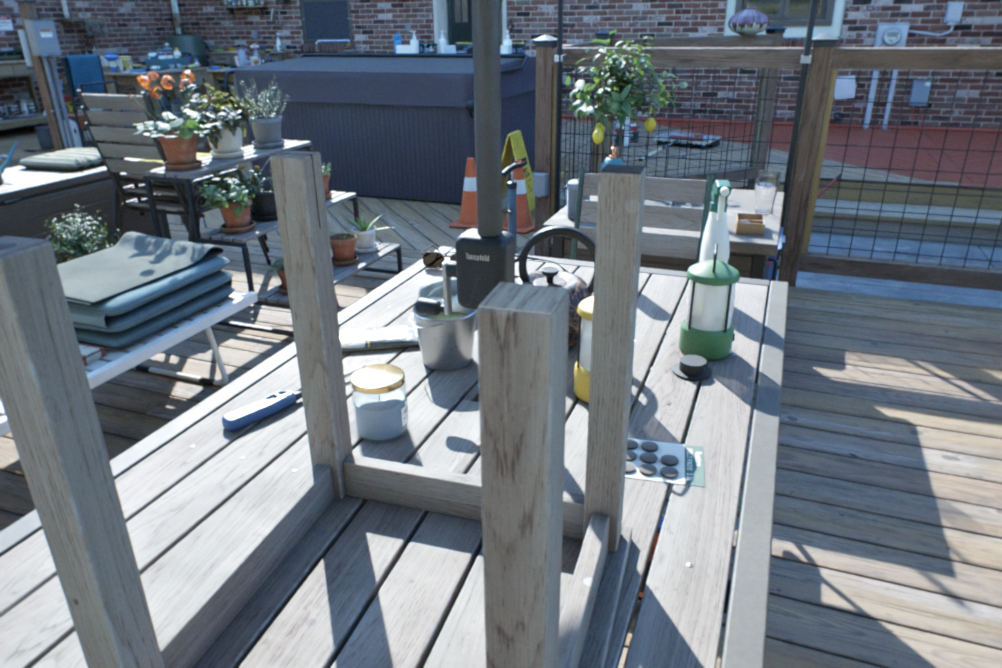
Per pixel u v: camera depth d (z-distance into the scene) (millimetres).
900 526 2022
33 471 519
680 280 1720
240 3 11130
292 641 717
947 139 7952
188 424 1138
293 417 1155
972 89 8285
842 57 3329
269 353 3123
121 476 1012
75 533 533
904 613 1731
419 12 10297
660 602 782
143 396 2781
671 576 818
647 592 796
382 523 882
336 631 727
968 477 2232
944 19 8124
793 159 3493
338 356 873
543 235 1325
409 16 10371
